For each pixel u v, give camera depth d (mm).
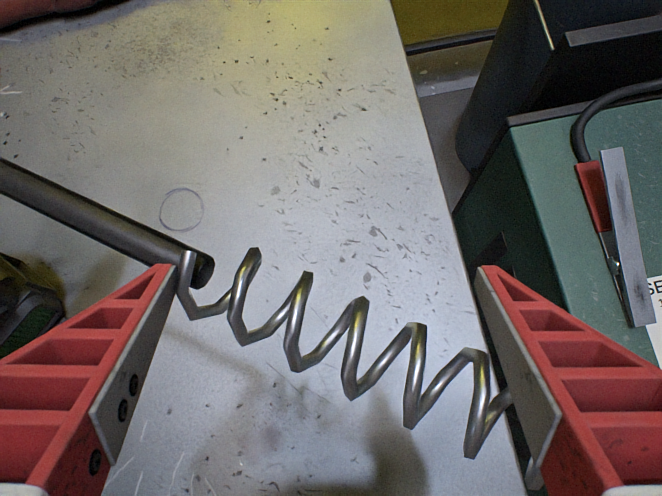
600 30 520
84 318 103
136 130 401
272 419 338
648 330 514
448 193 1011
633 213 508
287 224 374
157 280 117
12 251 379
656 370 89
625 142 571
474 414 106
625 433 78
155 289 113
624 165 508
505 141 602
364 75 404
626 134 574
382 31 415
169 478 331
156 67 416
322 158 387
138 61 419
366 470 326
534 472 104
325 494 324
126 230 132
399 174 380
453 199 1007
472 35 1140
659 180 557
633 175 560
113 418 87
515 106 757
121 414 90
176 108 405
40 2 415
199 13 429
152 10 432
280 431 335
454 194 1010
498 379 823
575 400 90
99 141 400
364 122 393
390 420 334
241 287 118
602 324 518
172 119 402
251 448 333
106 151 398
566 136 576
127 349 94
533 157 571
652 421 78
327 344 131
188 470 331
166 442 337
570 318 104
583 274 533
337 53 411
